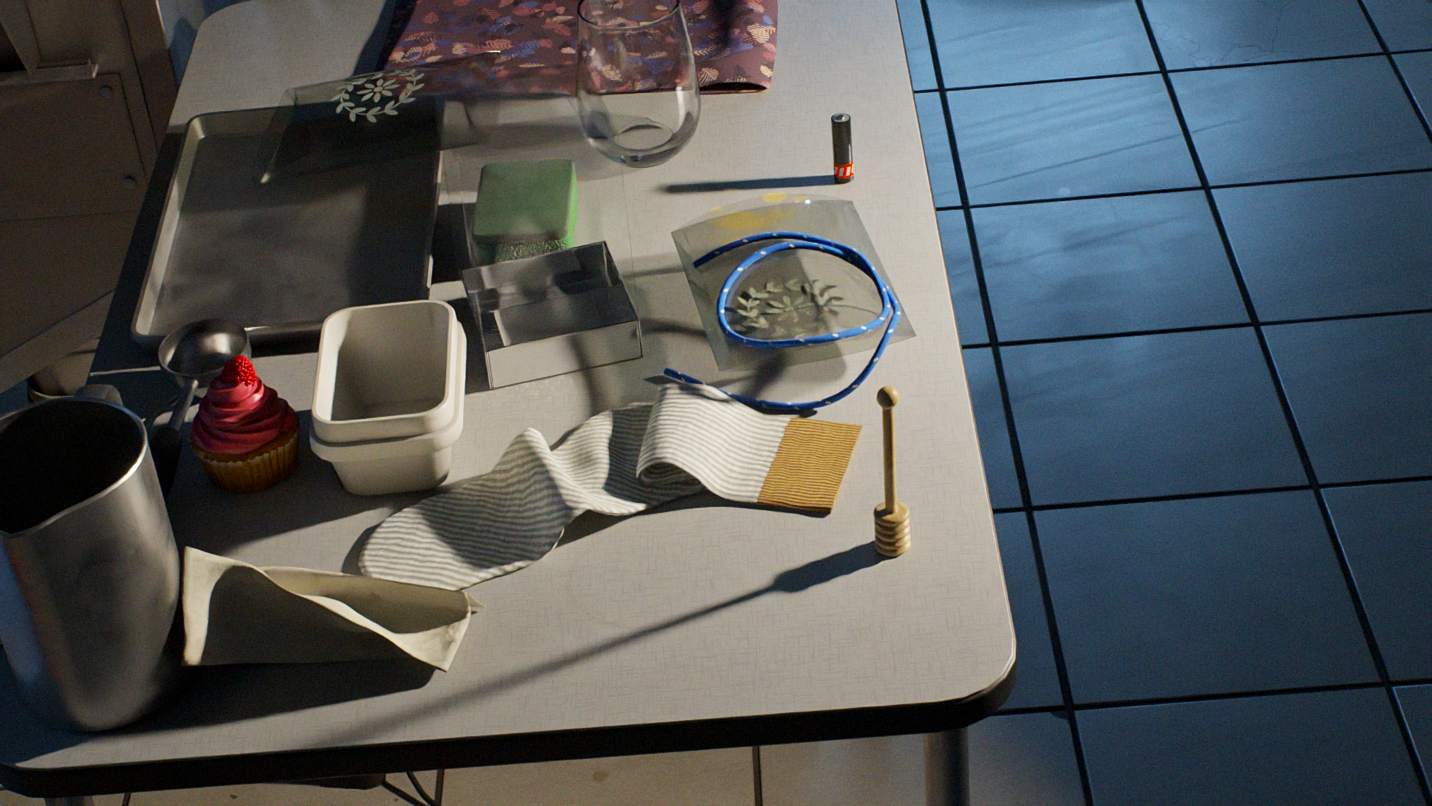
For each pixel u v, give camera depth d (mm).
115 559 1230
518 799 2241
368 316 1481
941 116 3190
